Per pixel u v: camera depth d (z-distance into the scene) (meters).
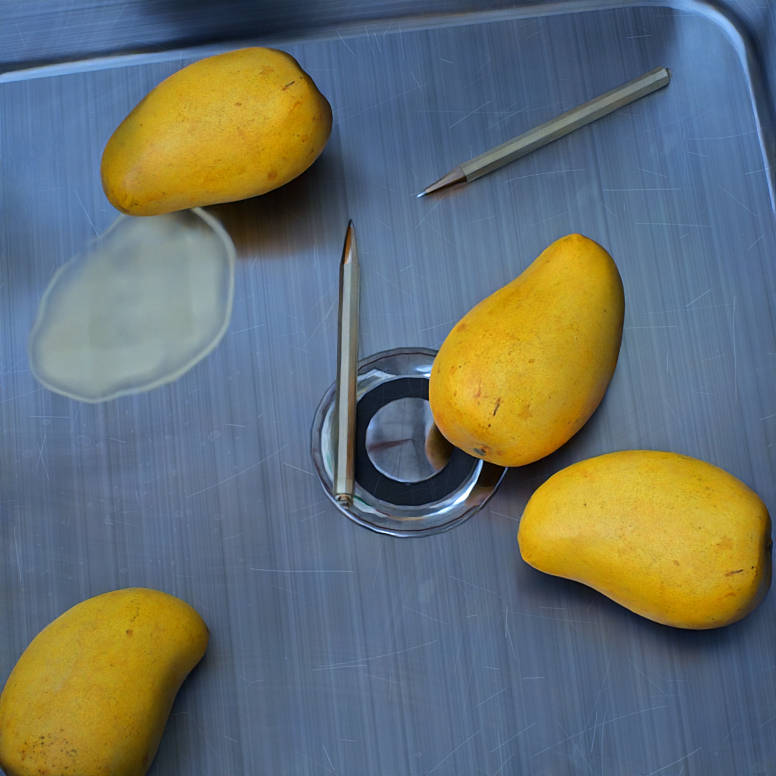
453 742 0.968
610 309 0.983
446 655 0.982
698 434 1.011
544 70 1.078
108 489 1.016
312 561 1.000
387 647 0.984
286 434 1.021
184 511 1.011
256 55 1.024
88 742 0.911
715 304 1.032
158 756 0.972
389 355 1.030
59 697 0.918
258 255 1.052
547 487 0.964
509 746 0.966
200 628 0.963
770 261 1.038
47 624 0.995
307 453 1.017
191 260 1.052
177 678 0.951
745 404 1.015
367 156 1.067
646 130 1.065
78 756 0.910
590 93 1.073
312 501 1.009
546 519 0.954
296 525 1.006
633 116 1.067
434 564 0.996
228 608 0.994
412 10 1.084
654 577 0.936
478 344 0.957
